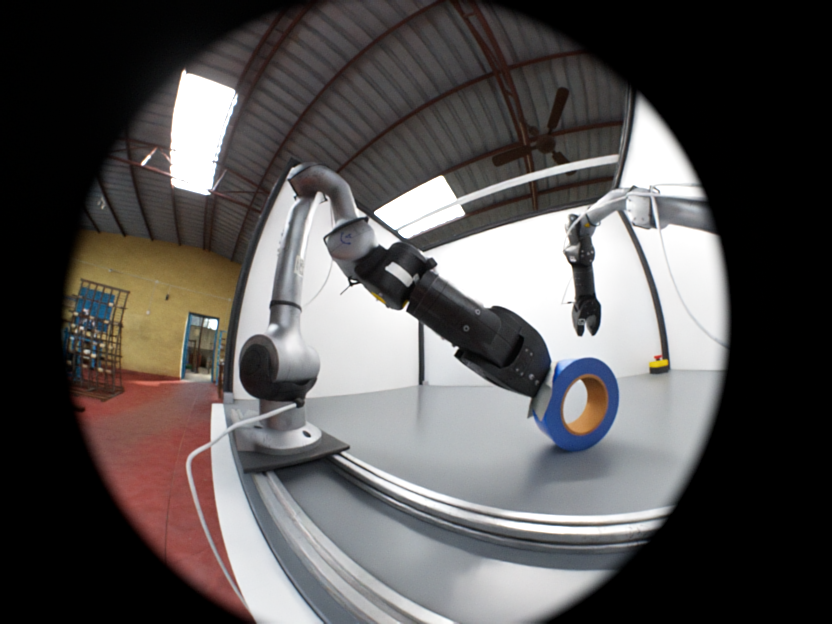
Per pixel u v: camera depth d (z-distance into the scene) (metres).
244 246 4.189
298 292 0.243
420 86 1.194
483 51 0.613
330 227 0.782
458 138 1.796
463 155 2.041
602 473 0.091
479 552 0.064
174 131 0.797
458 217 3.183
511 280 0.939
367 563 0.061
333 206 0.263
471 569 0.051
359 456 0.226
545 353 0.198
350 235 0.220
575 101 0.738
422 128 1.734
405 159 2.225
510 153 1.180
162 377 2.745
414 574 0.053
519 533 0.062
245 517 0.076
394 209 3.252
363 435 0.309
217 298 4.385
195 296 3.808
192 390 2.717
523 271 0.899
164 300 3.003
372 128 1.781
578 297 0.382
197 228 3.099
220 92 0.744
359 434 0.313
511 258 0.952
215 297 4.333
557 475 0.123
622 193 0.157
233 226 3.403
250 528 0.068
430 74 1.040
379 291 0.213
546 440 0.212
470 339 0.200
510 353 0.198
